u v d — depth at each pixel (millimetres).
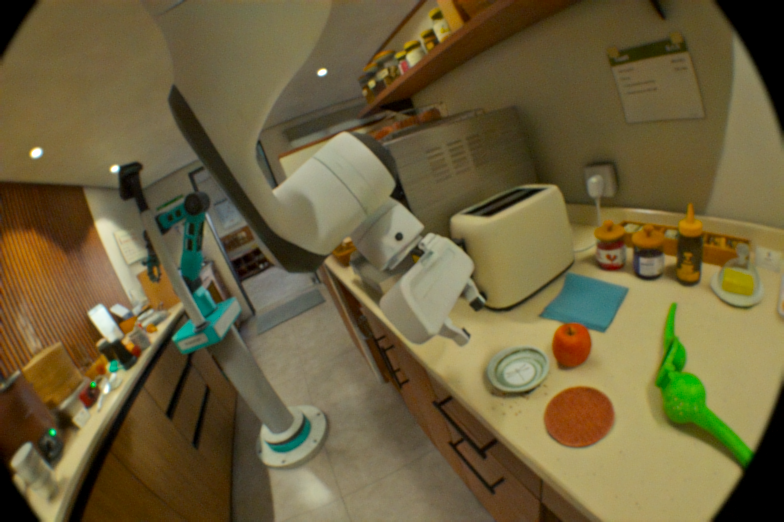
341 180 299
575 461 244
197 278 1275
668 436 195
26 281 914
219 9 101
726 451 120
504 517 601
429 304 356
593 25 450
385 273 882
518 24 581
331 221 307
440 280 399
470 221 563
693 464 144
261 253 6466
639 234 450
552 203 548
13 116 537
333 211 303
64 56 552
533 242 543
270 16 117
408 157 632
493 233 522
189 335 1120
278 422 1439
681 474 146
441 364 510
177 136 2202
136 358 1131
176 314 1722
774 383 111
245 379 1343
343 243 1485
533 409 342
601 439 250
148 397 1039
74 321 1273
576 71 570
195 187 3405
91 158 1492
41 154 956
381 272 902
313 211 297
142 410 946
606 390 305
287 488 1220
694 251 332
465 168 684
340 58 2189
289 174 1426
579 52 529
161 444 938
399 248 383
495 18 521
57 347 743
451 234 630
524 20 554
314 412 1683
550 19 540
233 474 1374
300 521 1015
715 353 228
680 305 340
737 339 211
